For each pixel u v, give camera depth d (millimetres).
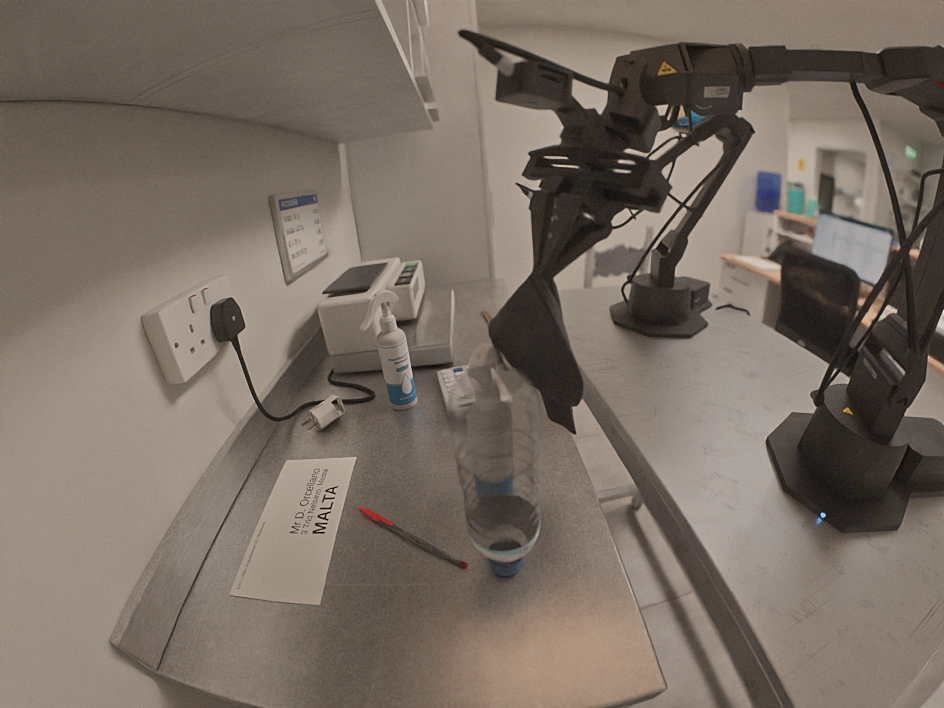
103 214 224
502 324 316
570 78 214
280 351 618
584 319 746
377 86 462
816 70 164
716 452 366
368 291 661
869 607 152
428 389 623
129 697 136
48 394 164
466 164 1094
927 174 137
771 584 212
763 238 2767
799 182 4123
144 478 266
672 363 556
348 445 499
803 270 1323
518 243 3053
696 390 481
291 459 472
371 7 217
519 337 312
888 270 168
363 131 835
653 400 473
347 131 791
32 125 113
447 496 407
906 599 135
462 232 1194
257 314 545
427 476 438
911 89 125
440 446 488
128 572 208
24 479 125
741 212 2989
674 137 575
